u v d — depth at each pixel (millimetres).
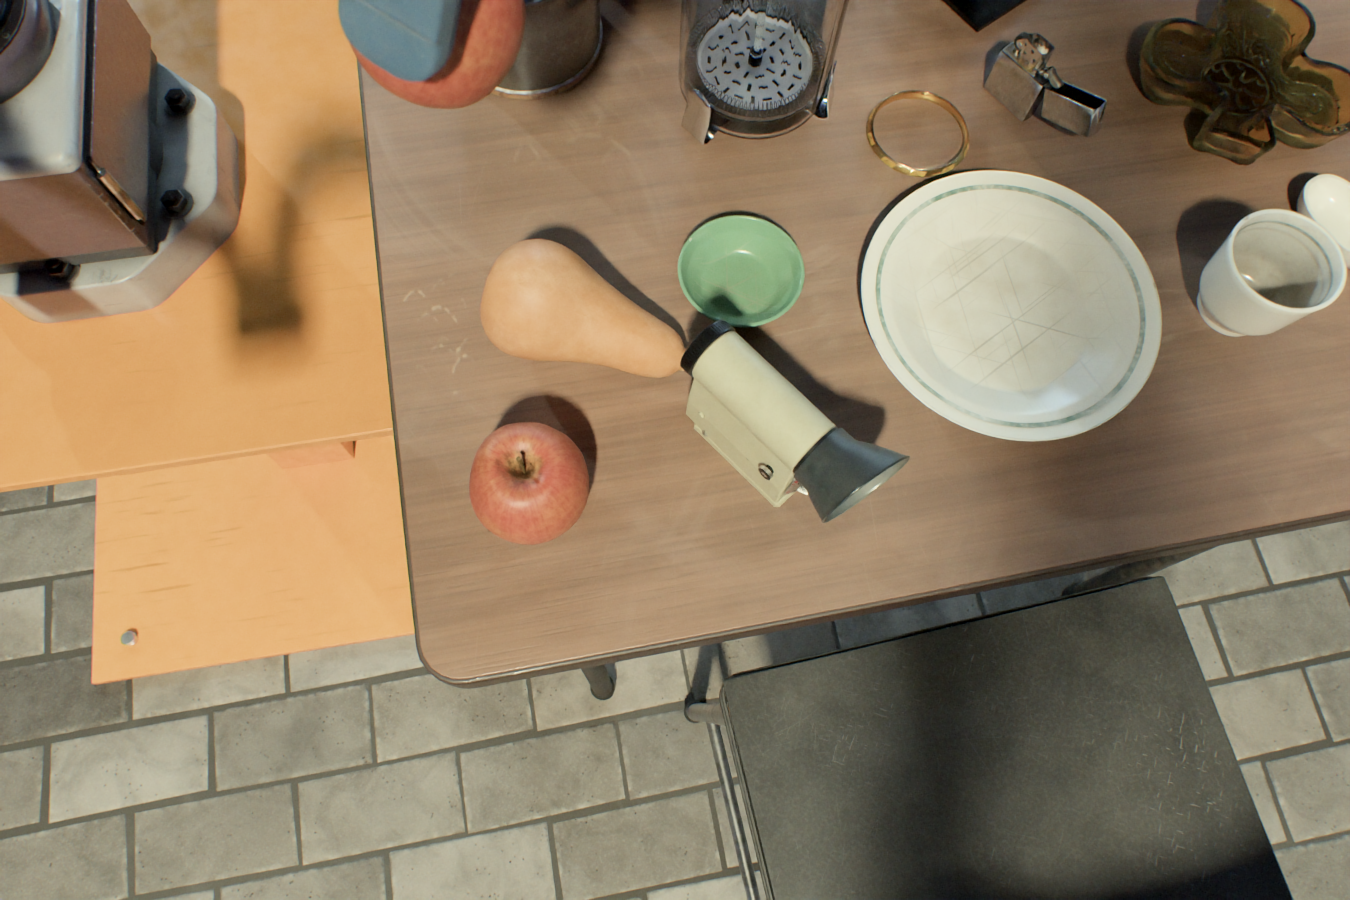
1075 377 553
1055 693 776
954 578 520
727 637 515
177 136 760
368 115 608
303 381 743
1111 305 565
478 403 546
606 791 1189
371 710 1214
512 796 1182
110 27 684
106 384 737
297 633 1228
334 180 803
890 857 732
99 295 727
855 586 517
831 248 585
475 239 581
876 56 635
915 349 551
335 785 1181
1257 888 732
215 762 1188
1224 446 550
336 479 1297
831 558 522
